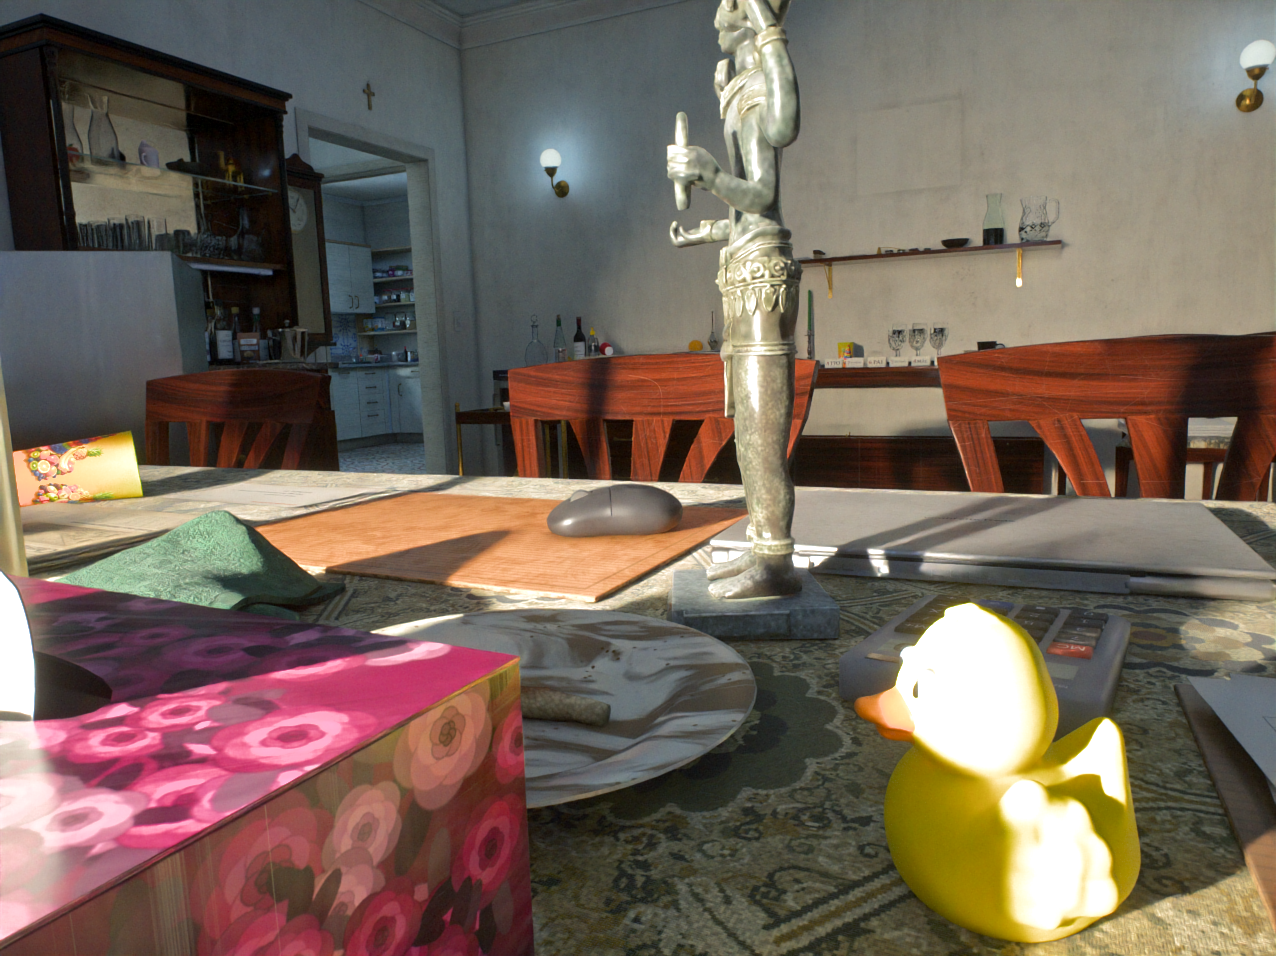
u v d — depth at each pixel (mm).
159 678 189
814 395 4924
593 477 1329
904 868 236
